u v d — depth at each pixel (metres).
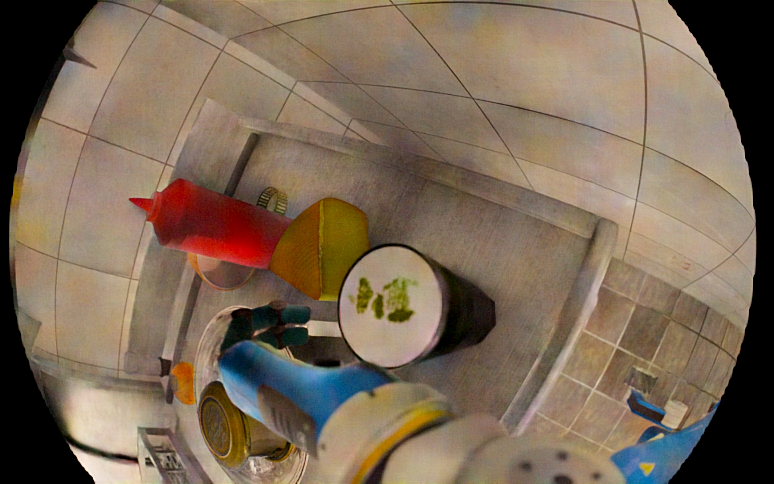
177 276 0.689
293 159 0.539
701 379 0.649
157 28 0.457
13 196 0.215
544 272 0.298
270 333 0.252
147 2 0.402
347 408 0.134
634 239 0.679
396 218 0.403
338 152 0.483
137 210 0.583
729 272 0.392
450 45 0.355
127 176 0.543
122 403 0.600
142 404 0.648
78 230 0.484
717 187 0.250
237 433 0.330
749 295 0.315
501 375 0.299
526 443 0.104
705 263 0.477
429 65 0.429
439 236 0.368
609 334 0.933
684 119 0.215
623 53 0.205
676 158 0.287
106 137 0.477
